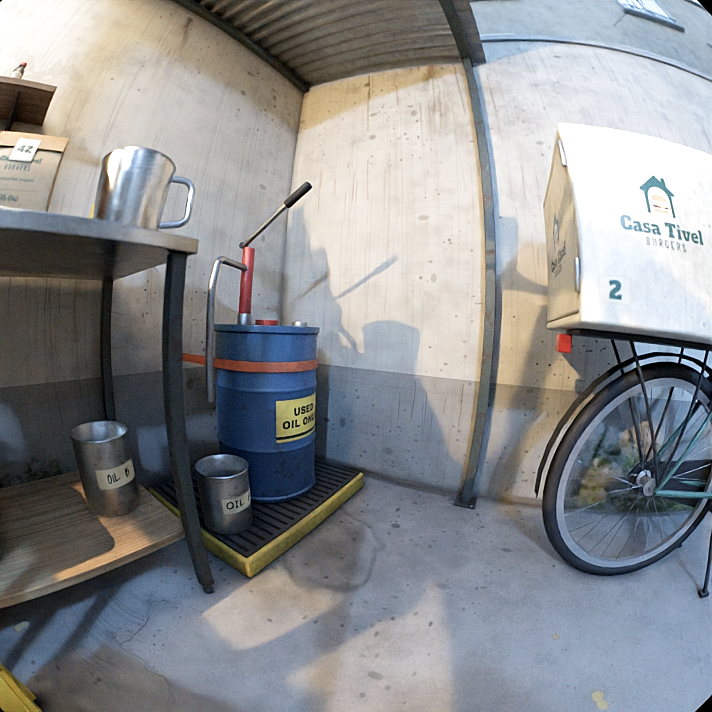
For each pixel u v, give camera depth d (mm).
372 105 1247
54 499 471
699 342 371
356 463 1413
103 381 738
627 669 179
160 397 993
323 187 1414
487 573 680
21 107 256
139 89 635
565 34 1454
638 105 591
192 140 925
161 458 993
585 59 657
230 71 953
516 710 218
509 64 874
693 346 383
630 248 356
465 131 1052
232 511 744
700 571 297
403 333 1270
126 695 185
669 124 522
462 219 1114
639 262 349
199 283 1111
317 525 956
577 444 600
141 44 531
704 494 347
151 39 552
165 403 519
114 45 441
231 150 1112
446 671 369
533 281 1002
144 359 926
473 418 1146
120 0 311
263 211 1365
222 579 630
